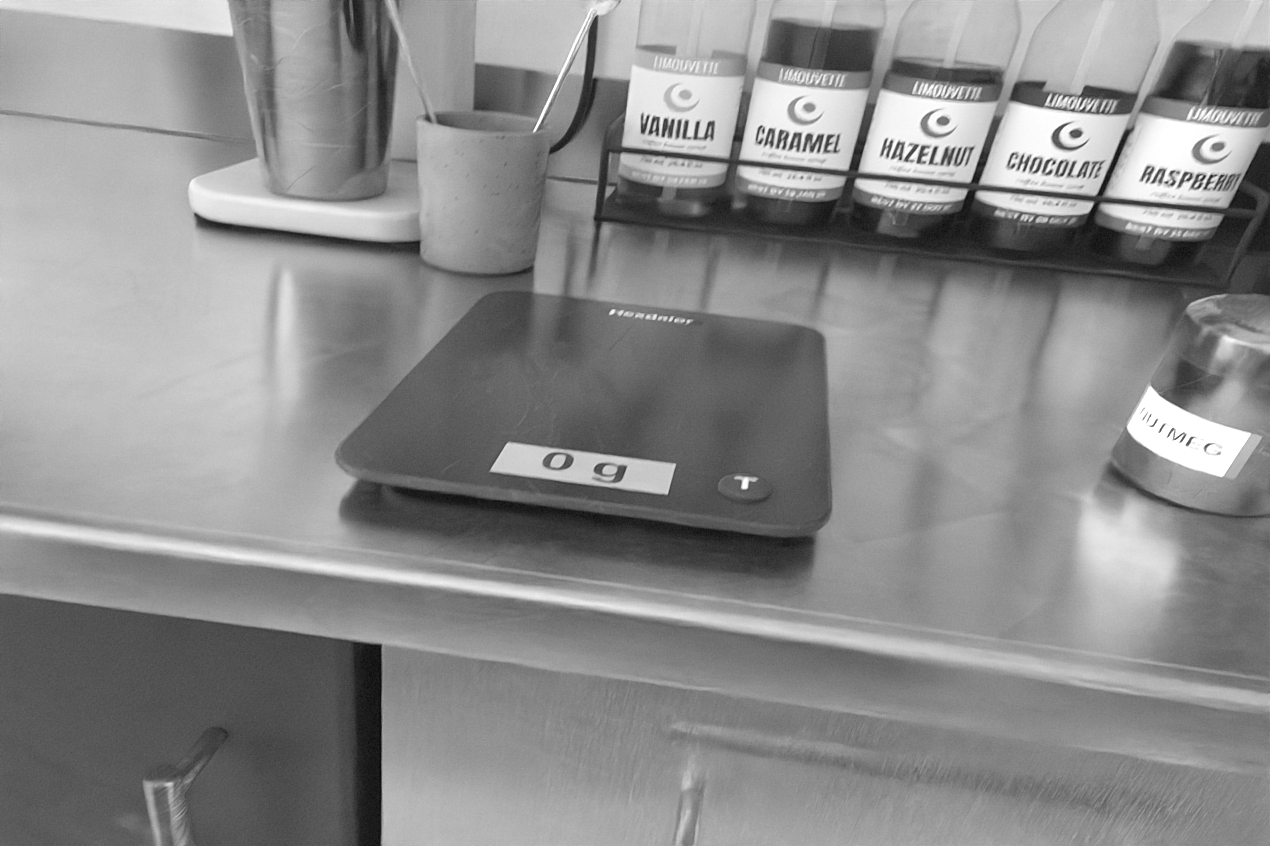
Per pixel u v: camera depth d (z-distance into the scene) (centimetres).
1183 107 68.2
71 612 39.5
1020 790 37.6
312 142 61.4
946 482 41.9
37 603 39.4
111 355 46.2
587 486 35.9
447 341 47.1
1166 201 70.9
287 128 60.9
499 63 82.9
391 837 44.2
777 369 47.4
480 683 38.2
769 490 36.4
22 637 40.6
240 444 39.7
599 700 37.9
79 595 35.0
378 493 37.3
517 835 43.0
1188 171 69.6
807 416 42.9
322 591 33.5
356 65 59.4
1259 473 39.8
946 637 32.3
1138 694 31.4
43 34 85.3
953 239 77.4
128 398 42.5
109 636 39.9
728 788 39.6
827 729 37.2
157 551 33.5
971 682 32.0
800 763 38.3
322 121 60.6
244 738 42.4
